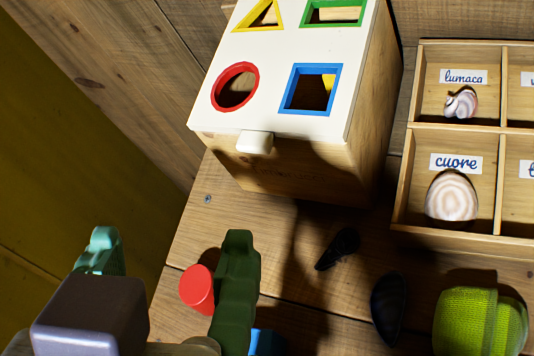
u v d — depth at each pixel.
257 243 0.465
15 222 0.882
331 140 0.347
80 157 1.023
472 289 0.329
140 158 1.194
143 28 0.682
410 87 0.468
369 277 0.401
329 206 0.449
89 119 1.036
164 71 0.771
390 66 0.434
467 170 0.396
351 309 0.395
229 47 0.434
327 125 0.347
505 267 0.351
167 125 0.957
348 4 0.401
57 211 0.976
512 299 0.327
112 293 0.149
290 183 0.440
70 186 1.003
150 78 0.808
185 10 0.614
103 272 0.233
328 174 0.396
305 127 0.355
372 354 0.369
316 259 0.430
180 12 0.621
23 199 0.895
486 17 0.410
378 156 0.420
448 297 0.331
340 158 0.365
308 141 0.362
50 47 0.841
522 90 0.403
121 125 1.048
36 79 0.898
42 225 0.943
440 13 0.431
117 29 0.707
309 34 0.397
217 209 0.505
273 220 0.469
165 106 0.881
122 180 1.146
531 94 0.397
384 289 0.387
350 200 0.424
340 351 0.382
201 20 0.621
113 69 0.831
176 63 0.736
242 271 0.237
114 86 0.889
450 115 0.412
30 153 0.902
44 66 0.912
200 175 0.536
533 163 0.370
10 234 0.872
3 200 0.853
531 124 0.386
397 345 0.364
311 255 0.434
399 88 0.468
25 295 0.910
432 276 0.376
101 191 1.087
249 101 0.392
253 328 0.389
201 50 0.683
